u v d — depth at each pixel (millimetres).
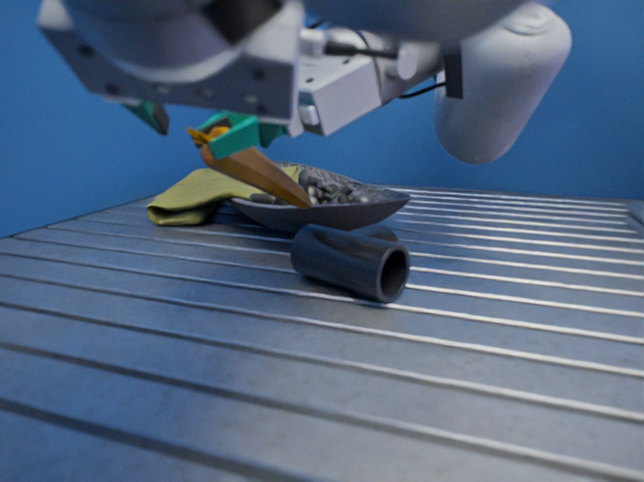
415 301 392
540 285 437
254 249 525
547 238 579
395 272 405
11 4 540
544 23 329
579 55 785
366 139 935
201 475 207
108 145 703
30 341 321
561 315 368
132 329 349
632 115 784
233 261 485
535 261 494
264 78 204
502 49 332
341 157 961
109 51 167
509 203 781
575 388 274
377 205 510
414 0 76
